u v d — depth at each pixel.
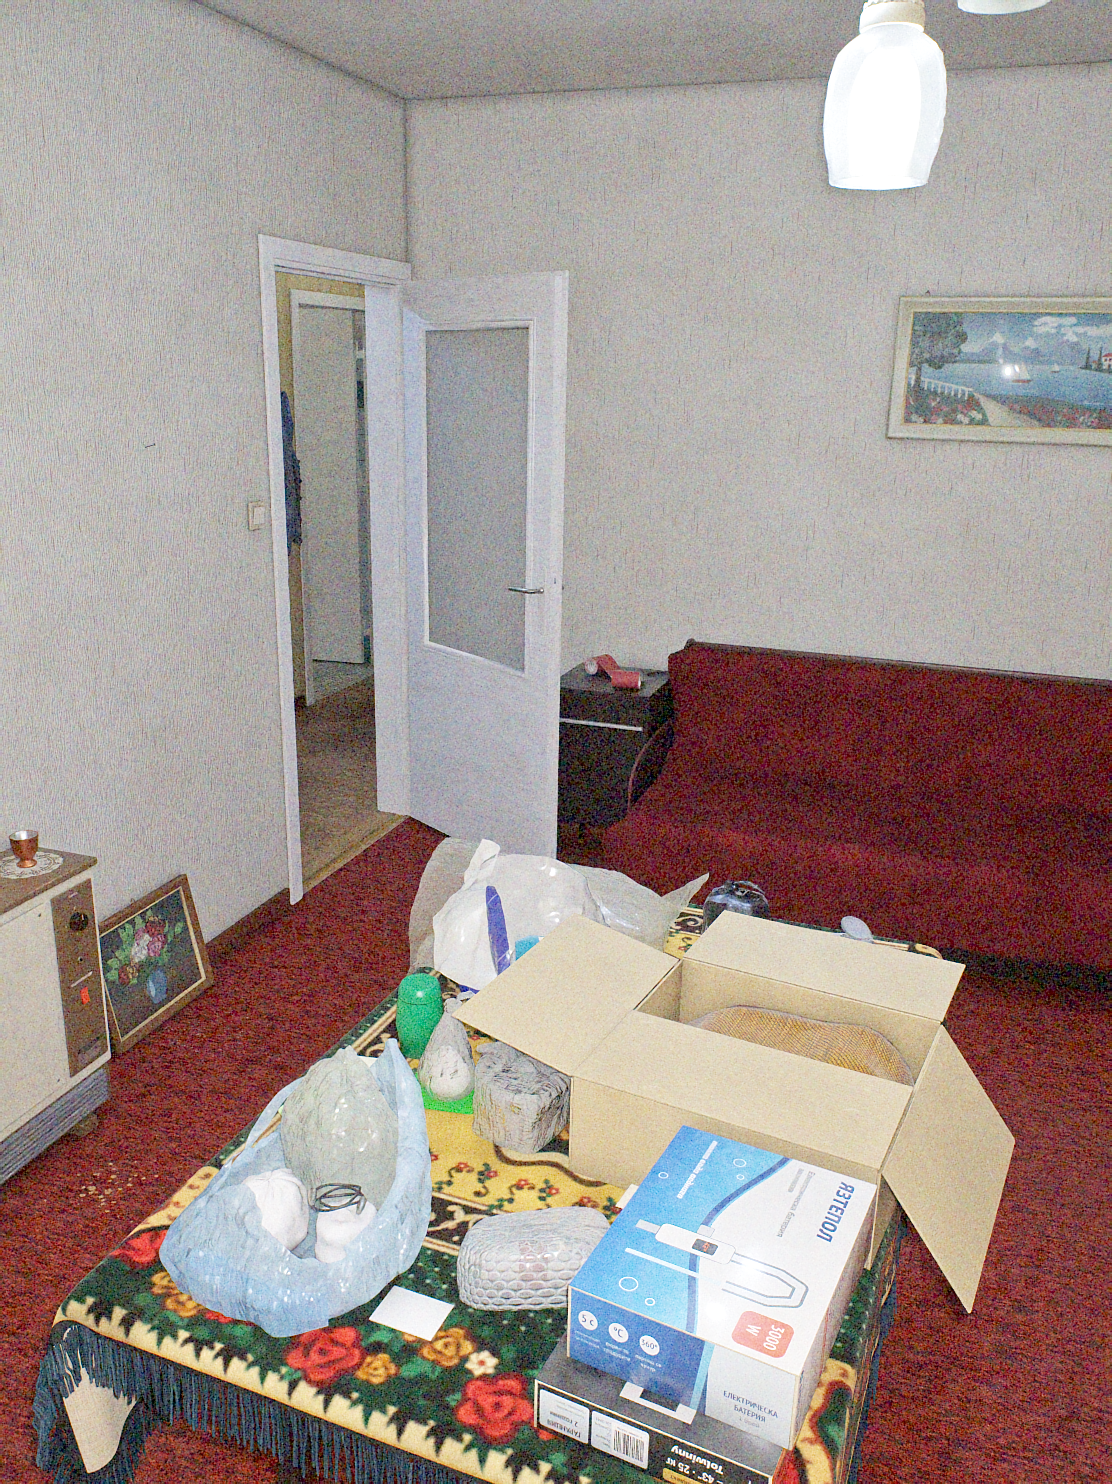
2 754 2.739
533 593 3.913
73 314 2.790
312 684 6.392
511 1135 1.569
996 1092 3.051
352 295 6.343
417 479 4.368
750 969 1.768
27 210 2.625
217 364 3.321
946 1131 1.490
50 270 2.708
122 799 3.153
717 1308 1.122
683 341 4.044
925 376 3.818
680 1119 1.434
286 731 3.854
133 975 3.211
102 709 3.040
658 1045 1.559
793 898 3.523
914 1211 1.340
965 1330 2.285
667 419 4.131
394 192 4.140
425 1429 1.149
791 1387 1.056
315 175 3.670
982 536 3.894
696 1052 1.545
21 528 2.715
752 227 3.877
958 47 3.324
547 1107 1.574
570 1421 1.137
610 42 3.352
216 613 3.449
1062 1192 2.680
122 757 3.134
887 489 3.953
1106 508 3.752
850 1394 1.207
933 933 3.410
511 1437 1.144
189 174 3.118
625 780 4.101
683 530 4.216
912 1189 1.360
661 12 3.063
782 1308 1.124
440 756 4.572
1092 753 3.769
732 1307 1.124
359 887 4.169
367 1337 1.263
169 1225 1.412
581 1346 1.159
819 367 3.922
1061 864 3.372
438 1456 1.134
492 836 4.405
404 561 4.554
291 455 5.652
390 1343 1.256
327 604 7.236
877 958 1.807
